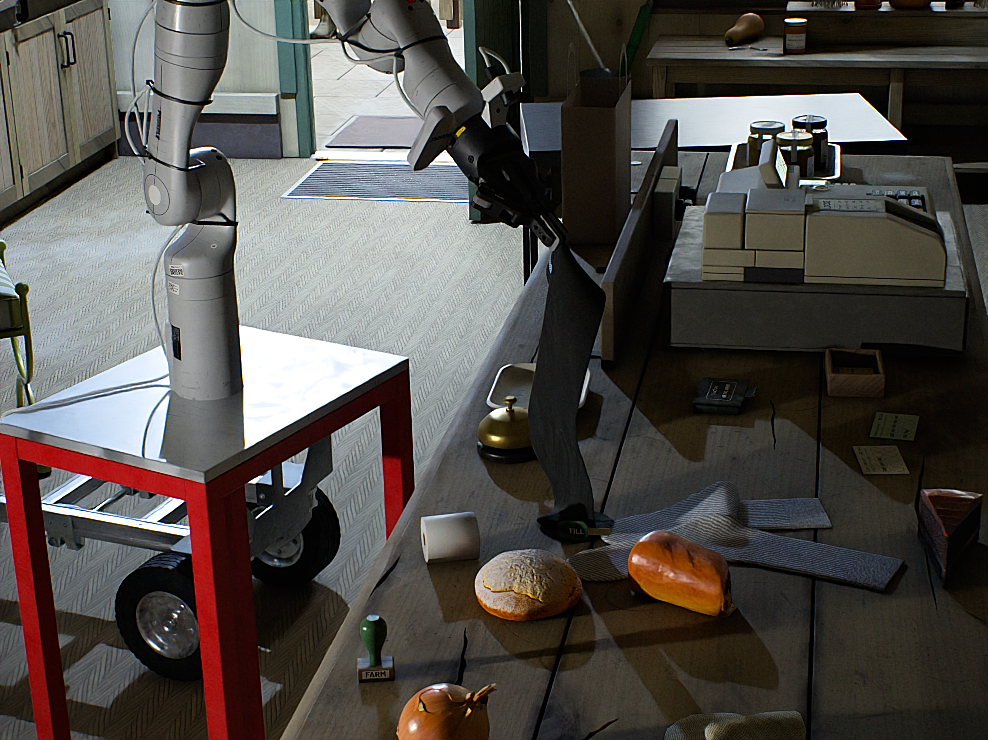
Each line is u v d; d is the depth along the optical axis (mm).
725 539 1975
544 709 1679
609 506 2072
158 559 3476
